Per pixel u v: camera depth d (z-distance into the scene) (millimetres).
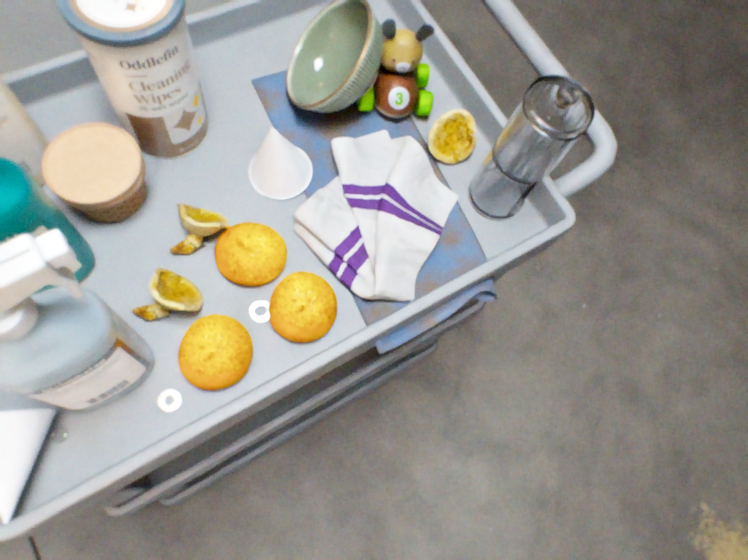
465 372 1448
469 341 1479
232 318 563
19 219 436
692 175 1776
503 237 660
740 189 1785
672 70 1919
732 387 1544
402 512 1311
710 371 1551
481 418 1413
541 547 1329
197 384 536
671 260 1656
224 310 582
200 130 623
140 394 543
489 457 1383
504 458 1388
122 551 1203
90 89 648
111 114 641
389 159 668
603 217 1673
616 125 1801
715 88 1920
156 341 562
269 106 671
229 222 616
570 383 1480
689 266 1658
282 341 580
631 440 1451
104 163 552
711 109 1884
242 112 666
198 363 528
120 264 583
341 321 597
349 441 1348
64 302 390
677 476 1436
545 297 1555
